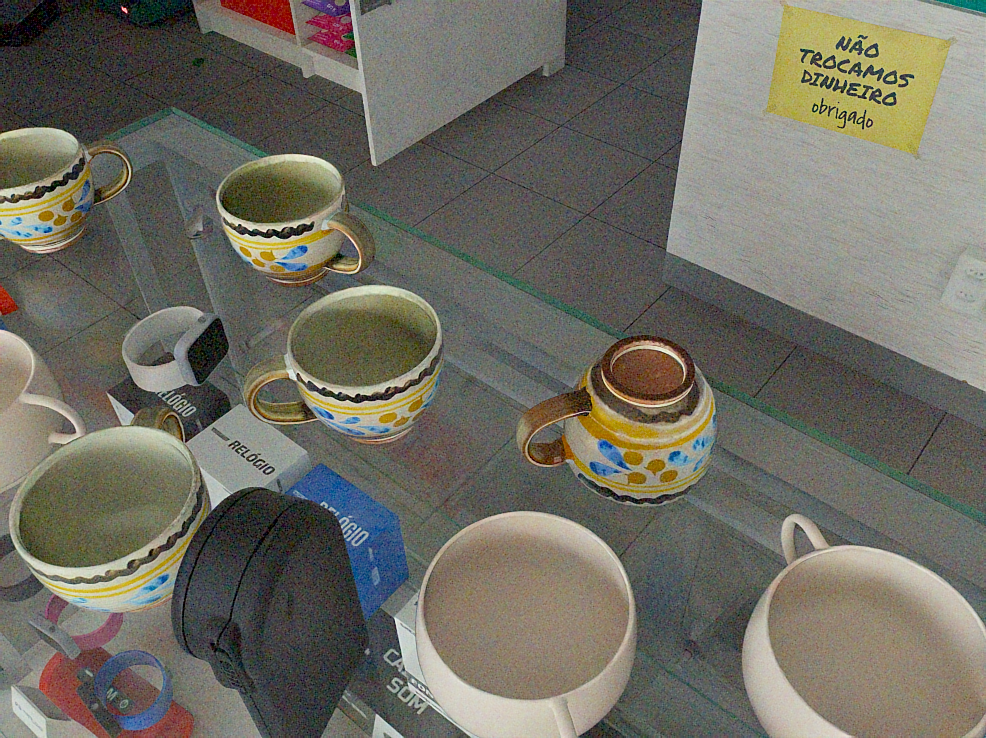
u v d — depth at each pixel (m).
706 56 1.757
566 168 2.572
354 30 2.192
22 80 3.029
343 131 2.746
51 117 2.844
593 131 2.716
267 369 0.496
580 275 2.224
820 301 1.916
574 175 2.546
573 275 2.224
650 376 0.486
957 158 1.552
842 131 1.660
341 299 0.535
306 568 0.347
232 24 3.174
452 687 0.375
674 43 3.130
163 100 2.909
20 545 0.407
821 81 1.632
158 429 0.456
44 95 2.949
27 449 0.501
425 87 2.474
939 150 1.565
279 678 0.348
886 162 1.641
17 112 2.871
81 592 0.409
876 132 1.619
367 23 2.198
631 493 0.491
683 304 2.138
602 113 2.793
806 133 1.712
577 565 0.451
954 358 1.782
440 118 2.586
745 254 1.975
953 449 1.804
